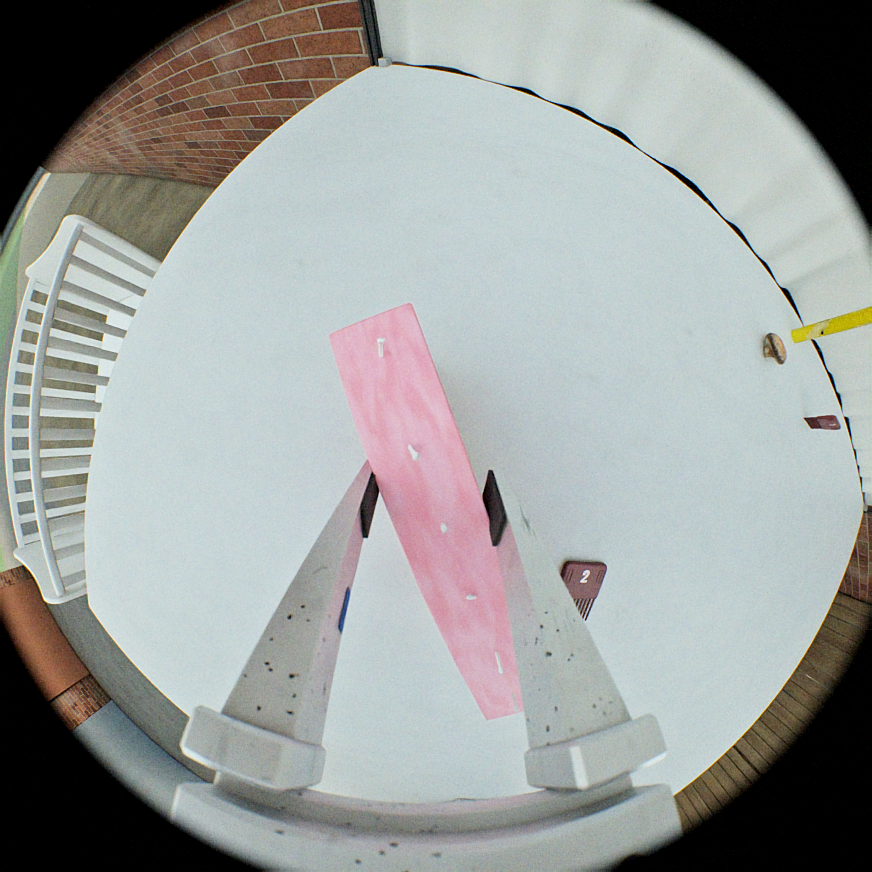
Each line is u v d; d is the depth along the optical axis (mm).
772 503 228
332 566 70
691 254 234
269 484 236
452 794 227
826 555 220
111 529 239
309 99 419
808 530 224
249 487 236
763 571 226
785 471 228
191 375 239
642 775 220
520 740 229
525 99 239
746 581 227
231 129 577
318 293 238
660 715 225
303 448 236
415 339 115
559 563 232
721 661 225
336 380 237
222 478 237
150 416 239
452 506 114
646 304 234
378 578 234
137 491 239
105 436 241
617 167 236
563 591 68
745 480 230
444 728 231
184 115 454
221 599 236
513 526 93
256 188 241
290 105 447
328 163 240
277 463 236
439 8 120
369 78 243
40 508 274
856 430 203
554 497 233
